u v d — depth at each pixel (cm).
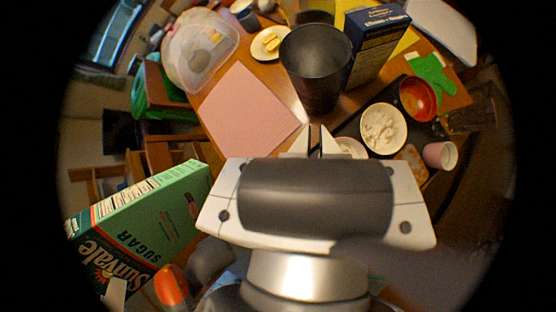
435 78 21.3
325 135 11.2
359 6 24.5
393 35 12.2
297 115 35.2
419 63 22.9
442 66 20.3
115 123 81.6
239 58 39.1
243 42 38.3
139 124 108.1
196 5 38.9
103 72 51.9
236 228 5.3
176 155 139.2
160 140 39.9
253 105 38.2
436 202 62.9
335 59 19.9
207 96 43.3
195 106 45.7
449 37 22.4
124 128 91.5
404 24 9.8
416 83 21.4
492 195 26.6
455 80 19.6
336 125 32.7
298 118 35.2
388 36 12.4
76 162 41.2
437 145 19.9
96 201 44.2
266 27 35.6
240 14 30.5
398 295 56.9
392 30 11.1
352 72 21.5
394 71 26.6
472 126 14.2
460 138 21.3
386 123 26.9
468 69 38.0
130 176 74.8
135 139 101.4
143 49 73.8
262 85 37.0
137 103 61.0
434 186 63.5
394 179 5.6
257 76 37.6
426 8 23.0
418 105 23.7
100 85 54.2
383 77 27.8
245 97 38.8
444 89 21.2
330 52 19.0
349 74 22.5
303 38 16.7
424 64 22.1
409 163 26.0
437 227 43.4
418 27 28.7
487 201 28.5
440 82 20.9
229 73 40.1
